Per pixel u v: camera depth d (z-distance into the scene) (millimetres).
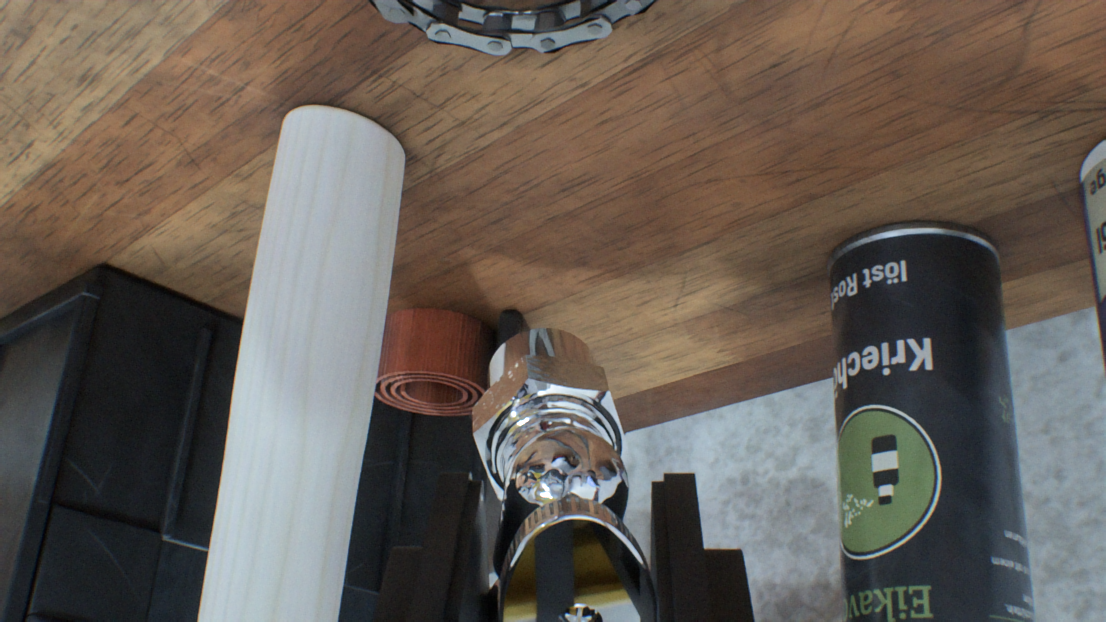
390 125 334
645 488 568
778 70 300
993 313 355
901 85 302
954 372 340
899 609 318
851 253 371
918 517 325
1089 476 412
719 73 302
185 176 368
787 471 509
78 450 400
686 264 398
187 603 658
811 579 482
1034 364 441
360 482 484
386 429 501
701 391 502
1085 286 393
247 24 297
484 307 440
